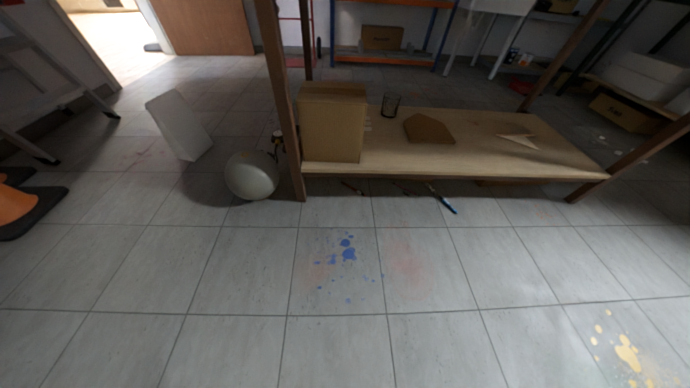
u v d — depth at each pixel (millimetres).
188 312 546
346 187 886
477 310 581
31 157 933
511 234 761
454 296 606
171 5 1700
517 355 510
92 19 3425
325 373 477
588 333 545
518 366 494
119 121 1171
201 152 986
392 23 1975
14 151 946
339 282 623
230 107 1318
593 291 625
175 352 486
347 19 1945
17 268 590
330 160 688
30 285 561
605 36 1398
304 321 549
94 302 545
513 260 690
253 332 525
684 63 1266
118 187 830
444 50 2168
